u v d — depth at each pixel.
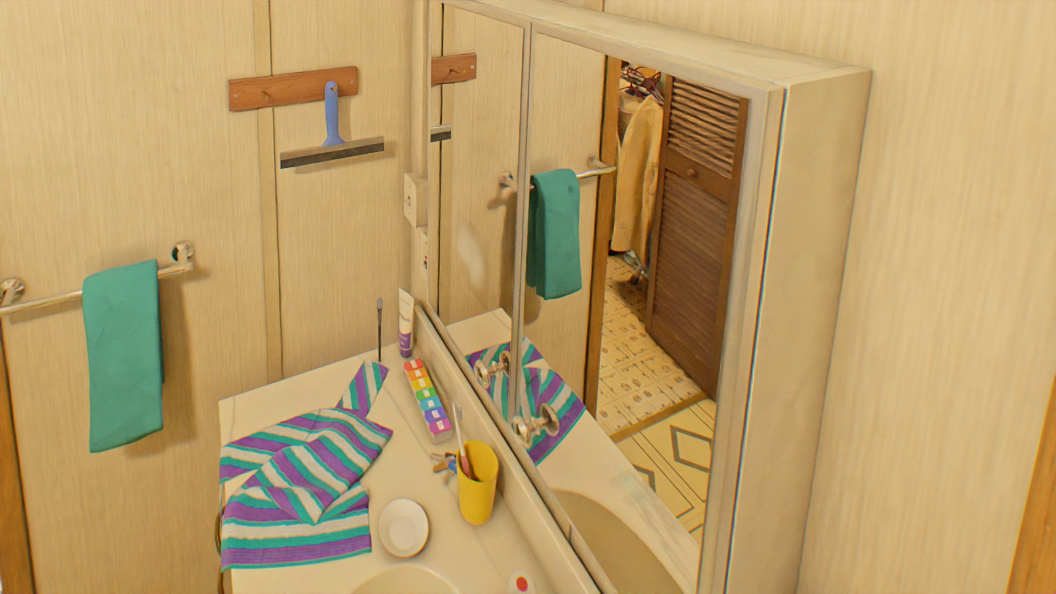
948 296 0.390
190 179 1.137
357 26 1.235
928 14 0.391
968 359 0.381
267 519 0.919
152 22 1.063
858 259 0.442
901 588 0.427
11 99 0.988
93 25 1.023
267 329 1.252
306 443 1.023
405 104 1.314
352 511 0.931
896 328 0.420
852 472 0.455
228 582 1.317
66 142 1.034
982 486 0.378
